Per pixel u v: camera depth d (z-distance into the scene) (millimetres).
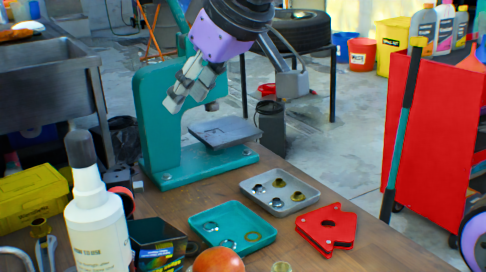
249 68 5045
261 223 710
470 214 331
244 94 3620
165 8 6029
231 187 839
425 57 1991
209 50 447
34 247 711
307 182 838
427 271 607
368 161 2911
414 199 2150
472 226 327
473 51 1809
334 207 729
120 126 2862
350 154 3015
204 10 434
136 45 6501
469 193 2186
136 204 806
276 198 773
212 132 924
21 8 3633
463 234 335
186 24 813
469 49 2122
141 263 574
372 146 3102
